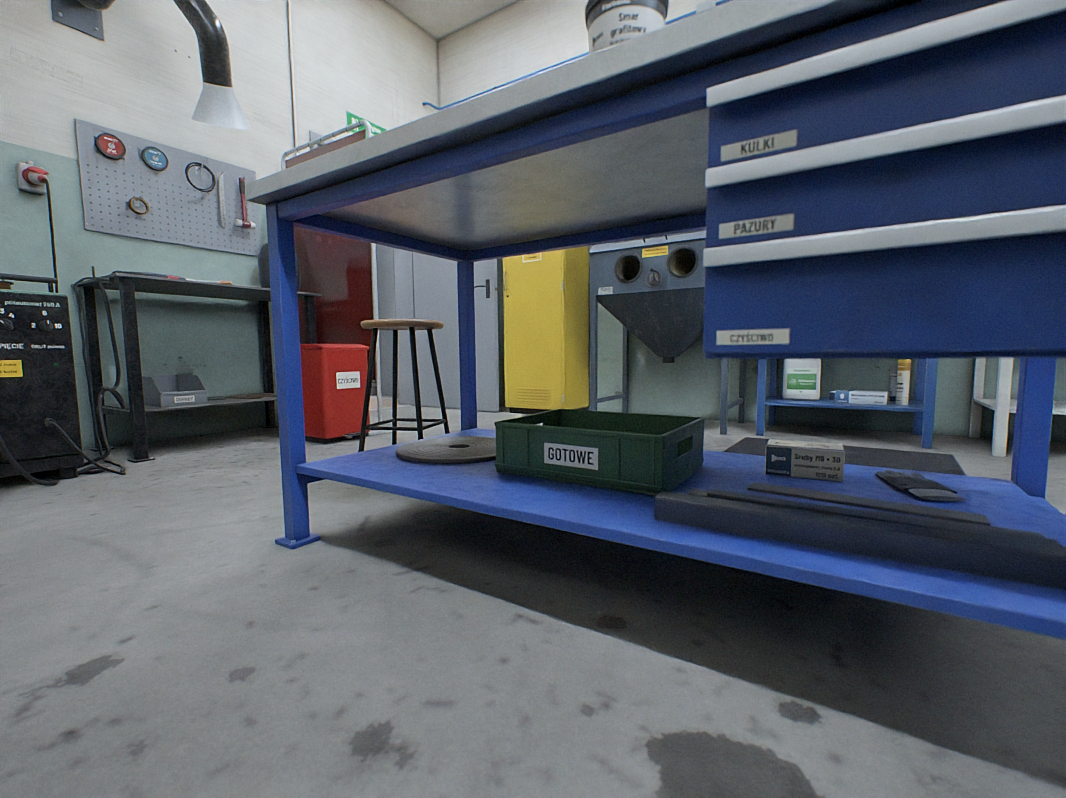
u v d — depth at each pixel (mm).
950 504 883
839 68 527
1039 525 774
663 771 575
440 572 1103
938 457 2193
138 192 2734
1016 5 451
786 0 548
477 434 1694
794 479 1064
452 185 1090
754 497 836
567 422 1384
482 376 4076
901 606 937
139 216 2742
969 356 525
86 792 555
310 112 3576
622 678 739
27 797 549
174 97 2873
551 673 752
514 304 3857
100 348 2637
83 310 2523
